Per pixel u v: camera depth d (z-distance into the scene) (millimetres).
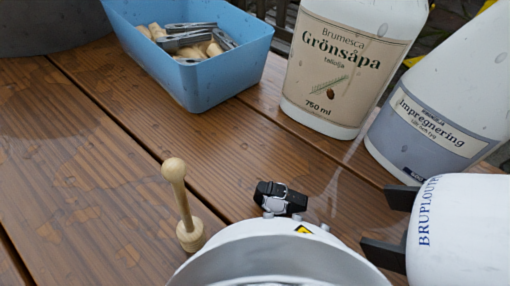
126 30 294
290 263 51
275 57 391
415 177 240
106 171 235
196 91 260
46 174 228
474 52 173
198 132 277
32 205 208
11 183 219
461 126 190
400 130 232
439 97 195
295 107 287
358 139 291
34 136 254
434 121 203
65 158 240
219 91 287
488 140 184
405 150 235
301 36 232
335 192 242
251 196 232
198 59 289
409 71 219
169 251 194
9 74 313
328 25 209
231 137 276
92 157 244
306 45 233
